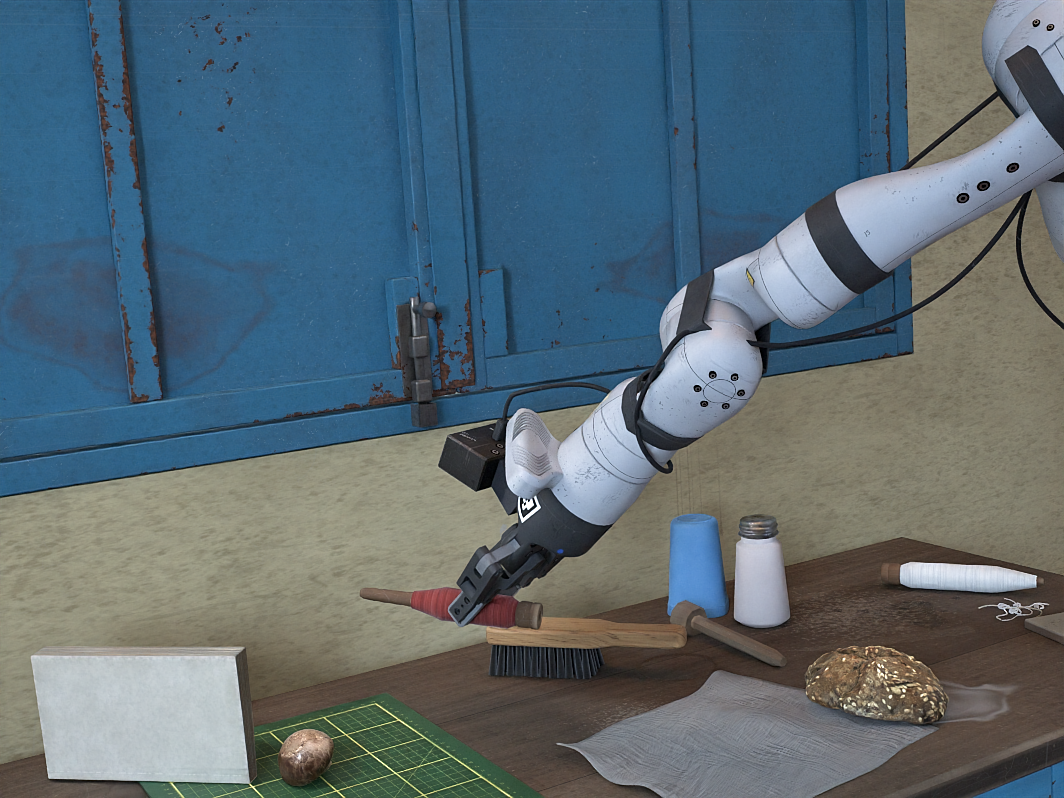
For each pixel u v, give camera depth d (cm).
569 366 142.5
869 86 160.9
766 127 155.8
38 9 113.9
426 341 131.7
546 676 124.9
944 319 171.4
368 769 106.3
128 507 119.9
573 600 145.7
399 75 130.3
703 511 153.9
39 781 108.9
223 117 122.9
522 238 140.4
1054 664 119.8
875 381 166.1
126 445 119.2
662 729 110.3
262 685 128.1
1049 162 86.1
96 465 118.0
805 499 161.9
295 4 125.5
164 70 119.8
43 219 115.7
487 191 137.7
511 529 111.3
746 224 155.6
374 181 131.2
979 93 170.9
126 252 118.3
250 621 126.9
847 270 91.8
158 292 121.3
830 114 160.7
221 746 104.8
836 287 92.8
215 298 124.1
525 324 141.5
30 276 115.6
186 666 104.0
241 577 126.0
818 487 162.8
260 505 126.3
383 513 133.0
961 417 174.7
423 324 132.9
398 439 133.1
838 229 91.2
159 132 120.1
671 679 122.4
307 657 130.2
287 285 127.6
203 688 104.1
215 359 124.6
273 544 127.3
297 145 126.8
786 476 160.0
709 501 154.3
